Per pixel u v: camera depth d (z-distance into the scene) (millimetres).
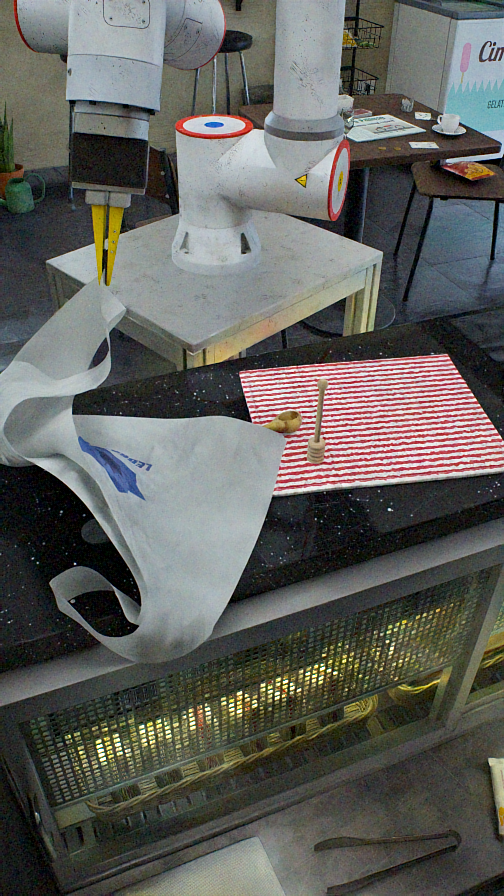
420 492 823
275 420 883
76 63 582
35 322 2939
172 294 1121
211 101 3857
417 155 2309
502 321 1121
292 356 1037
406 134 2453
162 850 962
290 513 795
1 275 3260
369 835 992
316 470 843
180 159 1099
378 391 967
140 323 1088
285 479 831
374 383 981
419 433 899
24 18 687
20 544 755
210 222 1132
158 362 2720
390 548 791
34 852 798
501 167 3151
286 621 740
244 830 996
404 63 4268
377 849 977
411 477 836
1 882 541
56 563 735
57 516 787
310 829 998
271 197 1075
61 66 3819
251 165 1059
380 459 860
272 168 1051
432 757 1080
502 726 1119
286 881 945
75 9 571
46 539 761
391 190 4125
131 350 2783
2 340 2831
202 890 930
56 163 4110
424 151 2325
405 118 2616
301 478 833
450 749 1090
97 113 595
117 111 594
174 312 1078
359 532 774
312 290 1152
